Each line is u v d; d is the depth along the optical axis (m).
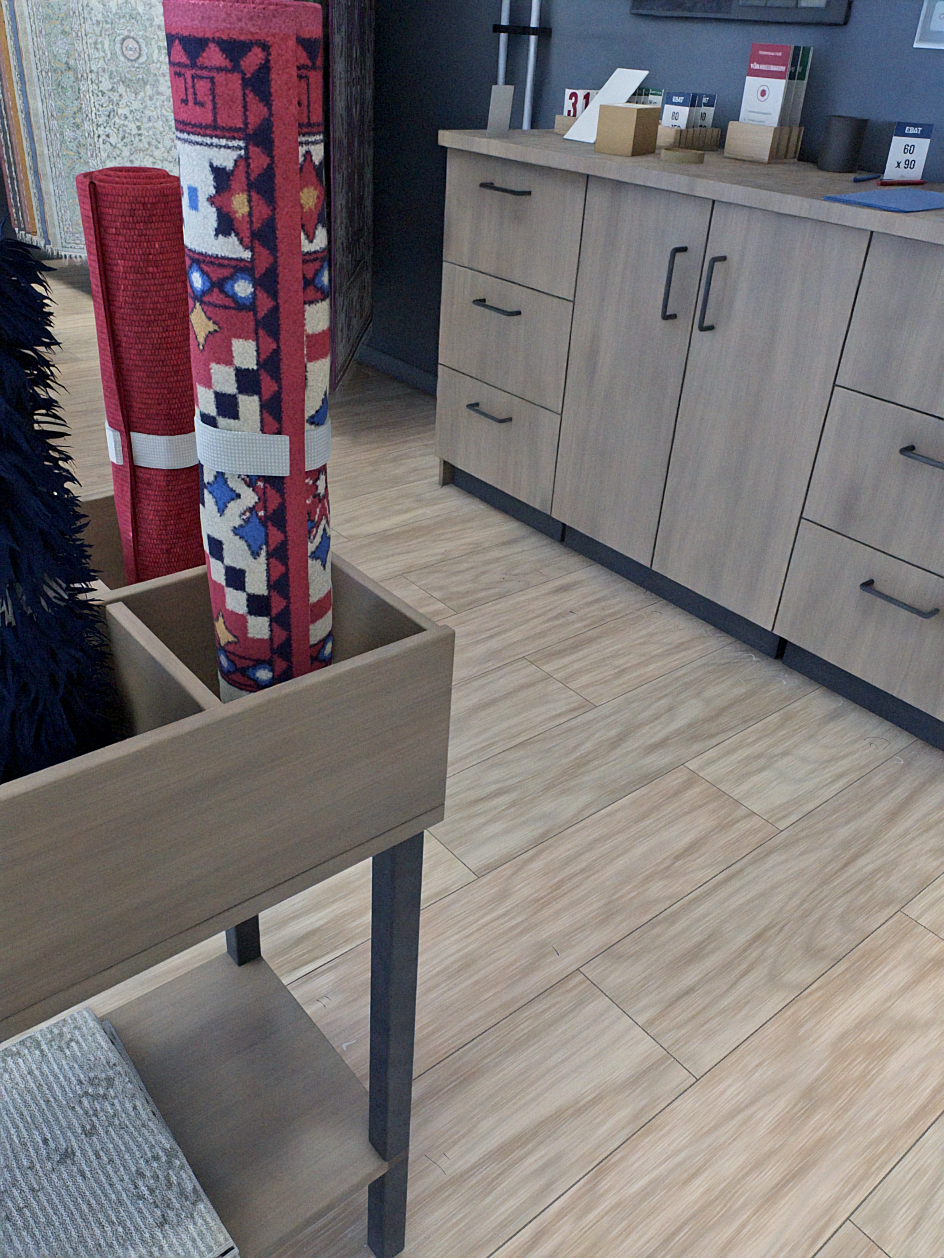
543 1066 1.264
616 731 1.881
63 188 4.010
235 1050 1.045
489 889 1.518
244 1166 0.941
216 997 1.100
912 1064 1.299
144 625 0.658
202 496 0.615
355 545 2.477
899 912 1.528
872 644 1.877
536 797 1.706
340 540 2.496
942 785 1.801
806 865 1.604
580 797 1.713
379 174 3.396
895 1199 1.145
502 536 2.571
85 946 0.581
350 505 2.678
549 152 2.107
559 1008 1.341
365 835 0.702
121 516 0.752
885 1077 1.281
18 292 0.455
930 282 1.605
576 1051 1.286
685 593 2.277
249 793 0.612
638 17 2.447
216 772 0.587
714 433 2.018
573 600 2.305
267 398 0.564
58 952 0.570
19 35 3.850
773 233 1.791
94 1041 1.009
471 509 2.703
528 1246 1.076
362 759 0.665
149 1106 0.966
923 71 1.985
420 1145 1.166
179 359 0.691
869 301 1.691
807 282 1.768
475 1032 1.301
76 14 3.687
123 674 0.689
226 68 0.477
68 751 0.571
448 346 2.590
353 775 0.666
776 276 1.811
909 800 1.759
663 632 2.205
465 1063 1.261
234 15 0.466
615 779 1.760
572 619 2.230
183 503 0.745
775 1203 1.133
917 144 1.949
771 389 1.887
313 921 1.444
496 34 2.815
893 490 1.756
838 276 1.721
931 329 1.625
